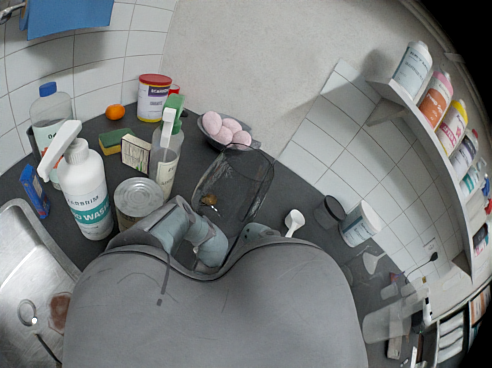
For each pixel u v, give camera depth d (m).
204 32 0.468
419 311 0.357
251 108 0.599
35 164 0.344
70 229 0.295
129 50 0.440
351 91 0.369
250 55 0.469
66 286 0.366
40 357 0.223
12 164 0.313
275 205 0.501
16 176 0.304
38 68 0.230
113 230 0.326
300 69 0.423
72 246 0.279
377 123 0.342
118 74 0.483
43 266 0.366
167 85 0.487
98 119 0.517
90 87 0.425
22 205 0.275
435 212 0.329
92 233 0.279
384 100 0.300
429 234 0.382
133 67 0.514
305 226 0.490
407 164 0.361
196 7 0.399
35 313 0.284
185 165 0.489
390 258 0.575
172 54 0.577
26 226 0.324
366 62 0.280
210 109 0.679
